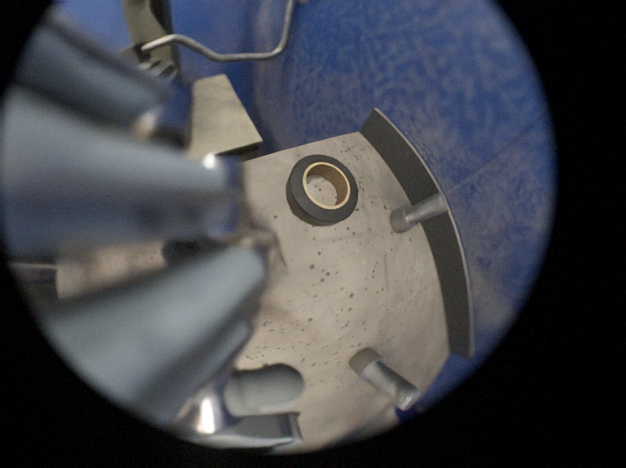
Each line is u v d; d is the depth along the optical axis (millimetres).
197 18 257
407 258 85
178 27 250
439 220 78
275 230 100
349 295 71
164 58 193
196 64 479
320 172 124
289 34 204
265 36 315
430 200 65
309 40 192
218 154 260
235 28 389
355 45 122
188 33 306
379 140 155
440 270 58
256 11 262
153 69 131
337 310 64
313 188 123
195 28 301
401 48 66
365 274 81
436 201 58
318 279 81
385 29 64
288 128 450
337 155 149
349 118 215
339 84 198
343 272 84
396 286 69
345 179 106
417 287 61
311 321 60
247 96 774
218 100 367
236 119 317
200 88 422
